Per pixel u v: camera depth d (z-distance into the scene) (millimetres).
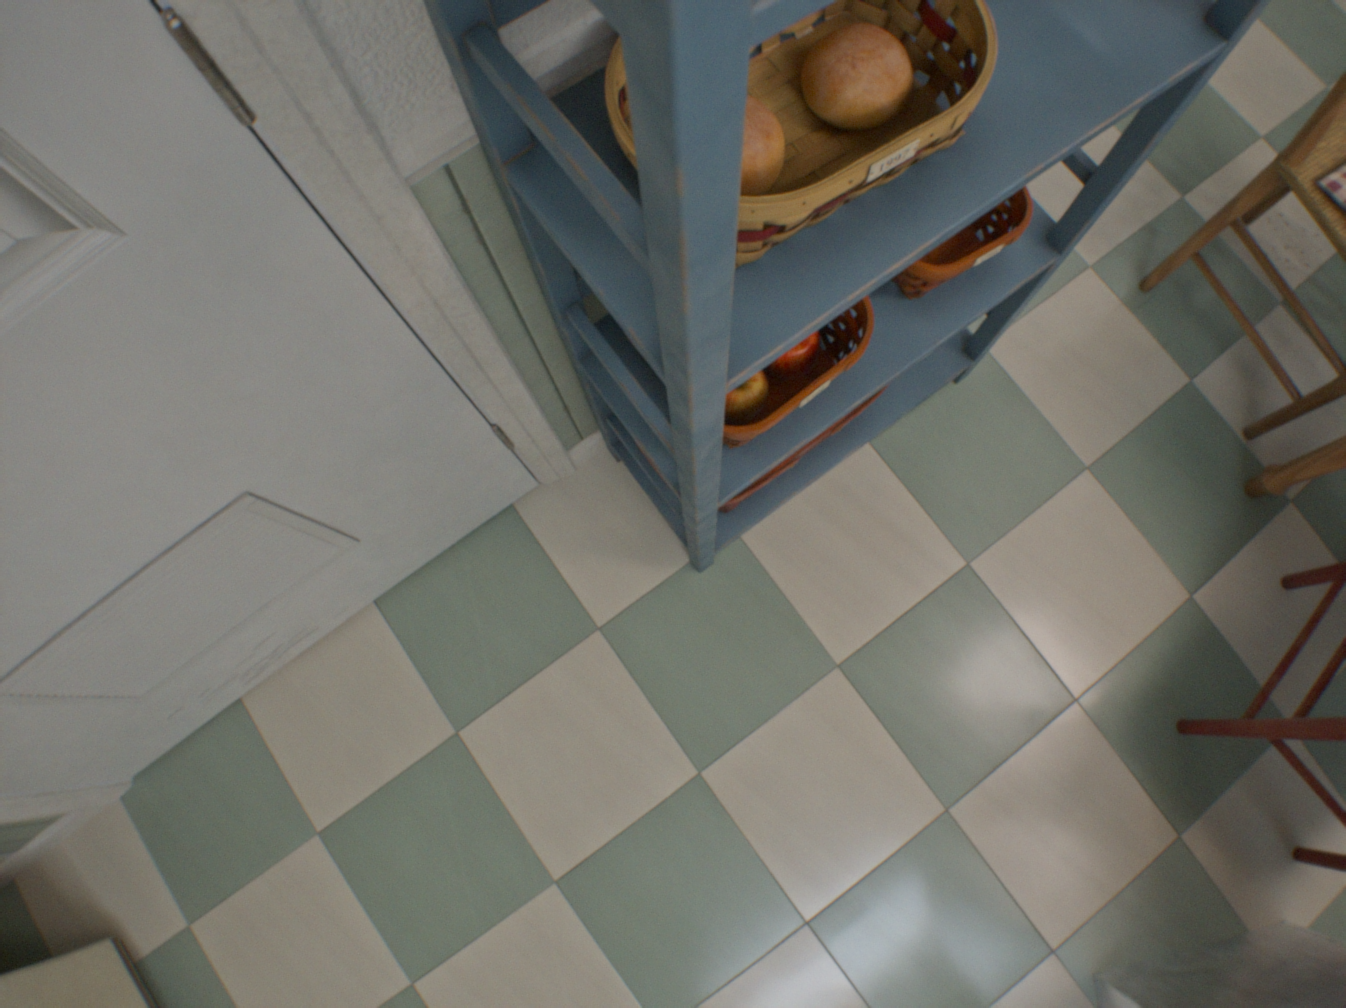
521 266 831
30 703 866
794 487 1318
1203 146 1597
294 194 560
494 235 759
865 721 1336
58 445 596
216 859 1290
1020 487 1426
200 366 641
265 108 474
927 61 606
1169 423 1452
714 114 276
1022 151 606
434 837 1299
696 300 402
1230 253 1536
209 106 456
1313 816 1282
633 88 278
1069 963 1239
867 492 1427
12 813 1057
